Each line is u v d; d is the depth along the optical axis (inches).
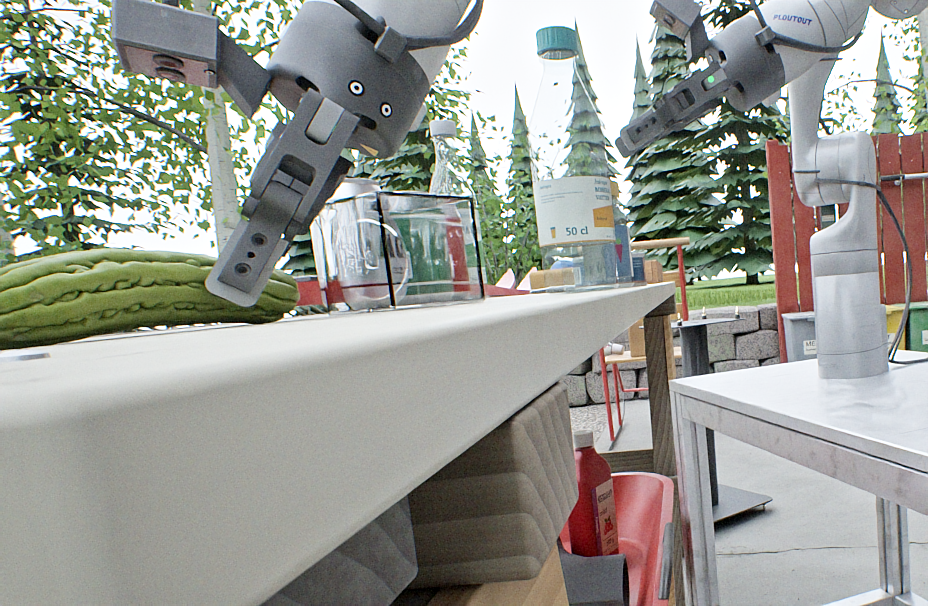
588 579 39.05
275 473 3.17
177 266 12.48
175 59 13.46
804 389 35.43
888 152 159.14
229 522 2.85
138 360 3.47
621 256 27.05
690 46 25.90
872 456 24.70
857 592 61.97
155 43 13.09
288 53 14.22
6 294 9.75
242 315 14.45
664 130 27.81
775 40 25.11
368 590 5.36
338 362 3.80
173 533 2.55
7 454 2.16
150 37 13.05
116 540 2.31
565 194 22.34
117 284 11.26
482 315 6.66
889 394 32.09
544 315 8.99
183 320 13.08
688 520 42.90
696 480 42.90
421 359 4.93
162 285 12.11
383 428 4.26
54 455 2.18
